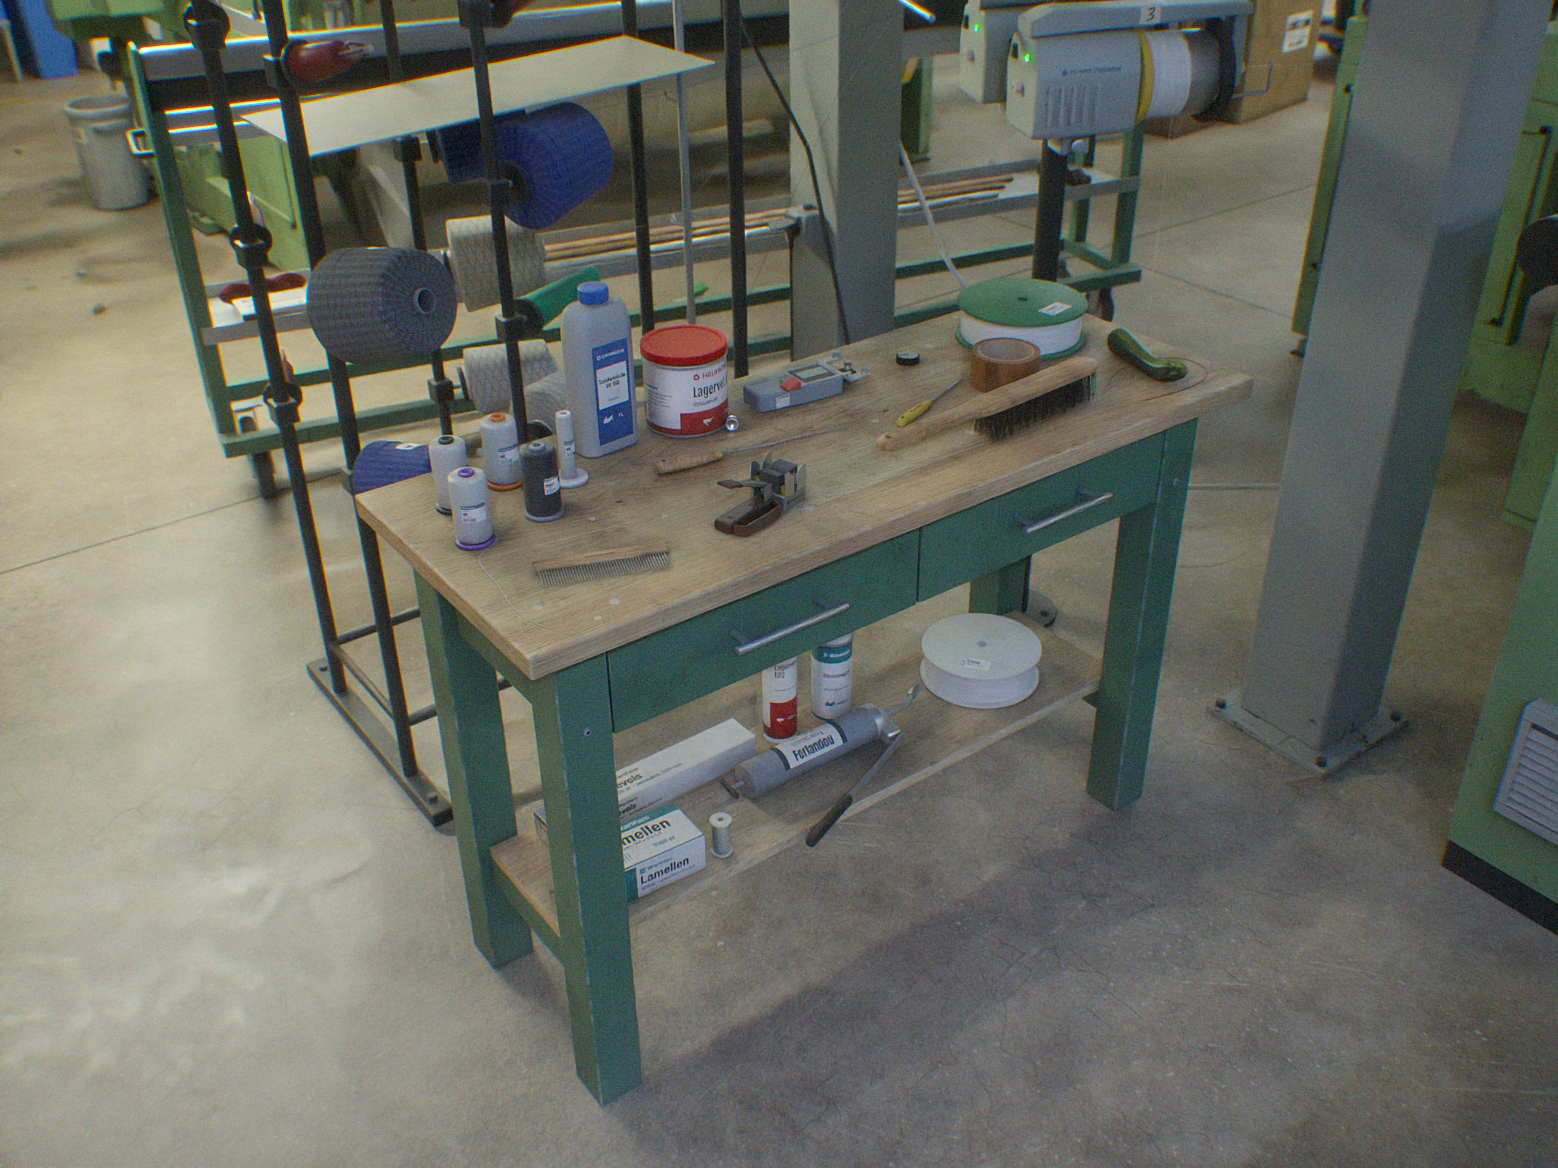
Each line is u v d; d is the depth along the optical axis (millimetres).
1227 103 2413
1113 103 2379
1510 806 2234
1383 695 2838
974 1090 2058
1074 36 2340
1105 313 4381
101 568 3319
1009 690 2414
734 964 2266
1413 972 2233
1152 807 2567
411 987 2236
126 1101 2062
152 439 3888
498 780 2105
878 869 2443
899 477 1908
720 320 4556
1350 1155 1959
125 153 5521
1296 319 4265
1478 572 3220
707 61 2428
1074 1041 2129
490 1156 1977
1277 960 2257
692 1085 2072
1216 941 2293
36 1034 2168
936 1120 2016
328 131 2183
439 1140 1999
